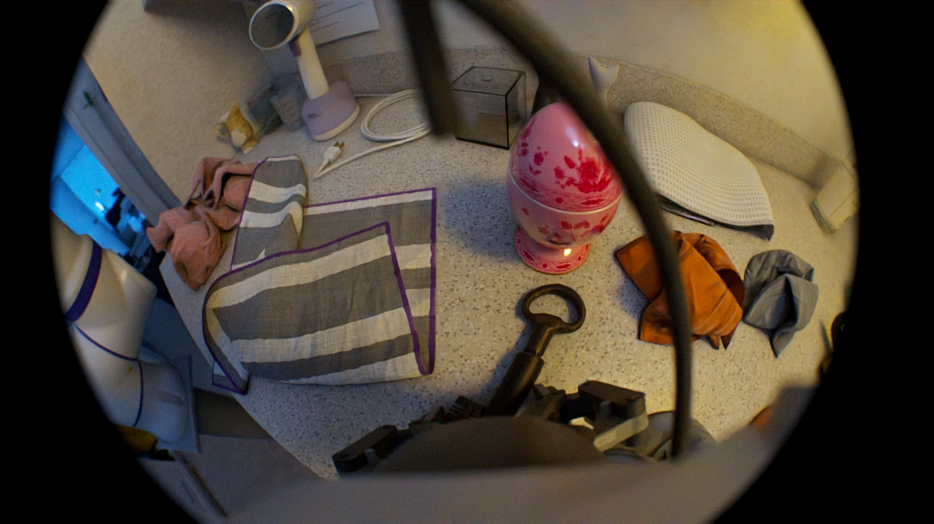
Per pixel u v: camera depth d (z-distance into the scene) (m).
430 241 0.267
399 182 0.329
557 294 0.213
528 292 0.220
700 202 0.222
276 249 0.265
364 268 0.257
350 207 0.315
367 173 0.351
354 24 0.388
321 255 0.274
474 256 0.251
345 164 0.374
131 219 2.896
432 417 0.134
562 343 0.186
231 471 0.533
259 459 0.636
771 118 0.192
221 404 0.347
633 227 0.238
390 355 0.192
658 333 0.163
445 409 0.167
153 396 0.164
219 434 0.289
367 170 0.355
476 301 0.223
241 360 0.177
